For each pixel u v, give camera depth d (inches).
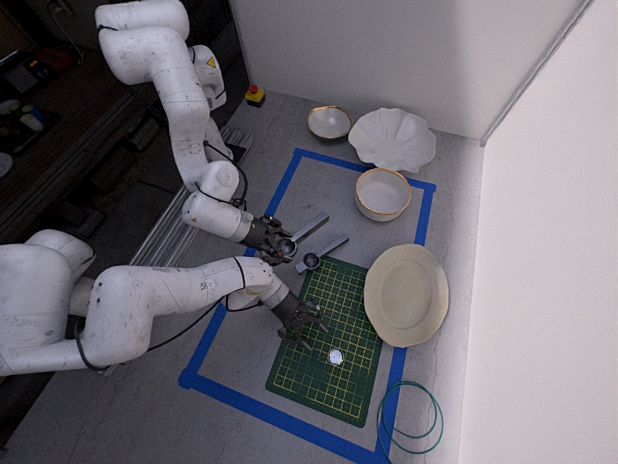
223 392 30.11
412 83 42.63
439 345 32.38
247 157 45.34
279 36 43.11
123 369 31.10
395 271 36.11
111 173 75.66
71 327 55.86
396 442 28.17
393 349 32.16
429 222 39.91
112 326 14.75
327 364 31.32
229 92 95.85
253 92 49.08
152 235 37.45
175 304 17.90
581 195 22.04
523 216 29.10
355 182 43.12
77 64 74.25
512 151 36.03
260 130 48.15
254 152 45.84
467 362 31.28
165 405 29.55
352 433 28.50
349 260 37.19
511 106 40.01
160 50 19.16
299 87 50.11
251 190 42.34
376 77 43.70
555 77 31.17
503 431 22.63
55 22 66.48
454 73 39.38
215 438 28.26
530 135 32.74
